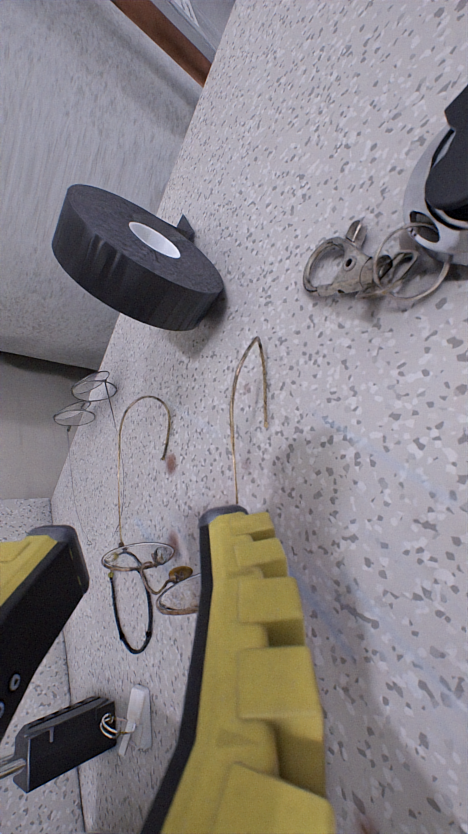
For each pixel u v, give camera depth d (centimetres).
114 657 23.0
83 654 27.2
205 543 8.0
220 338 18.7
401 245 11.3
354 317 12.3
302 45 16.9
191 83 38.8
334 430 12.3
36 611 7.4
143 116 34.8
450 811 8.2
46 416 57.4
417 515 9.7
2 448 47.5
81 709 21.5
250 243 17.8
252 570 6.8
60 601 8.2
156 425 23.1
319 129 15.1
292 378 14.2
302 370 13.8
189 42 32.3
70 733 19.9
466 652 8.4
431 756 8.7
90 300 41.1
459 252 8.7
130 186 35.8
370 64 13.4
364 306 12.1
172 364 22.6
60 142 31.2
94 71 31.4
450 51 11.0
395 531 10.1
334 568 11.5
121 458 27.0
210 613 6.1
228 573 6.8
